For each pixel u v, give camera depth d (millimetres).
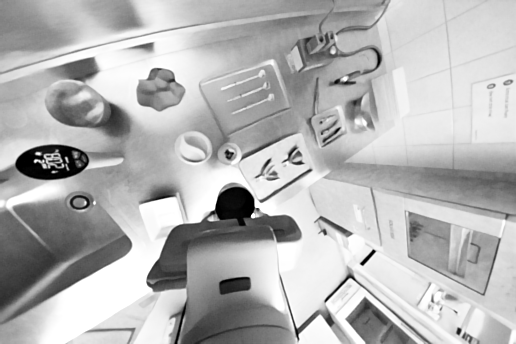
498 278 493
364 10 506
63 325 309
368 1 480
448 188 638
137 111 325
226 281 82
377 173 1005
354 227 1241
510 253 438
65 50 227
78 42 226
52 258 418
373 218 999
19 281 329
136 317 1153
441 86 582
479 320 1513
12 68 206
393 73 548
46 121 265
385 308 1705
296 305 1909
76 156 203
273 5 343
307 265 1883
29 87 239
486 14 400
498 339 1332
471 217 505
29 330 283
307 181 549
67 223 435
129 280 357
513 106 437
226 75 385
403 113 610
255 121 437
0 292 292
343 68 554
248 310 82
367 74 614
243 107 412
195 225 198
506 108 453
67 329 313
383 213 879
